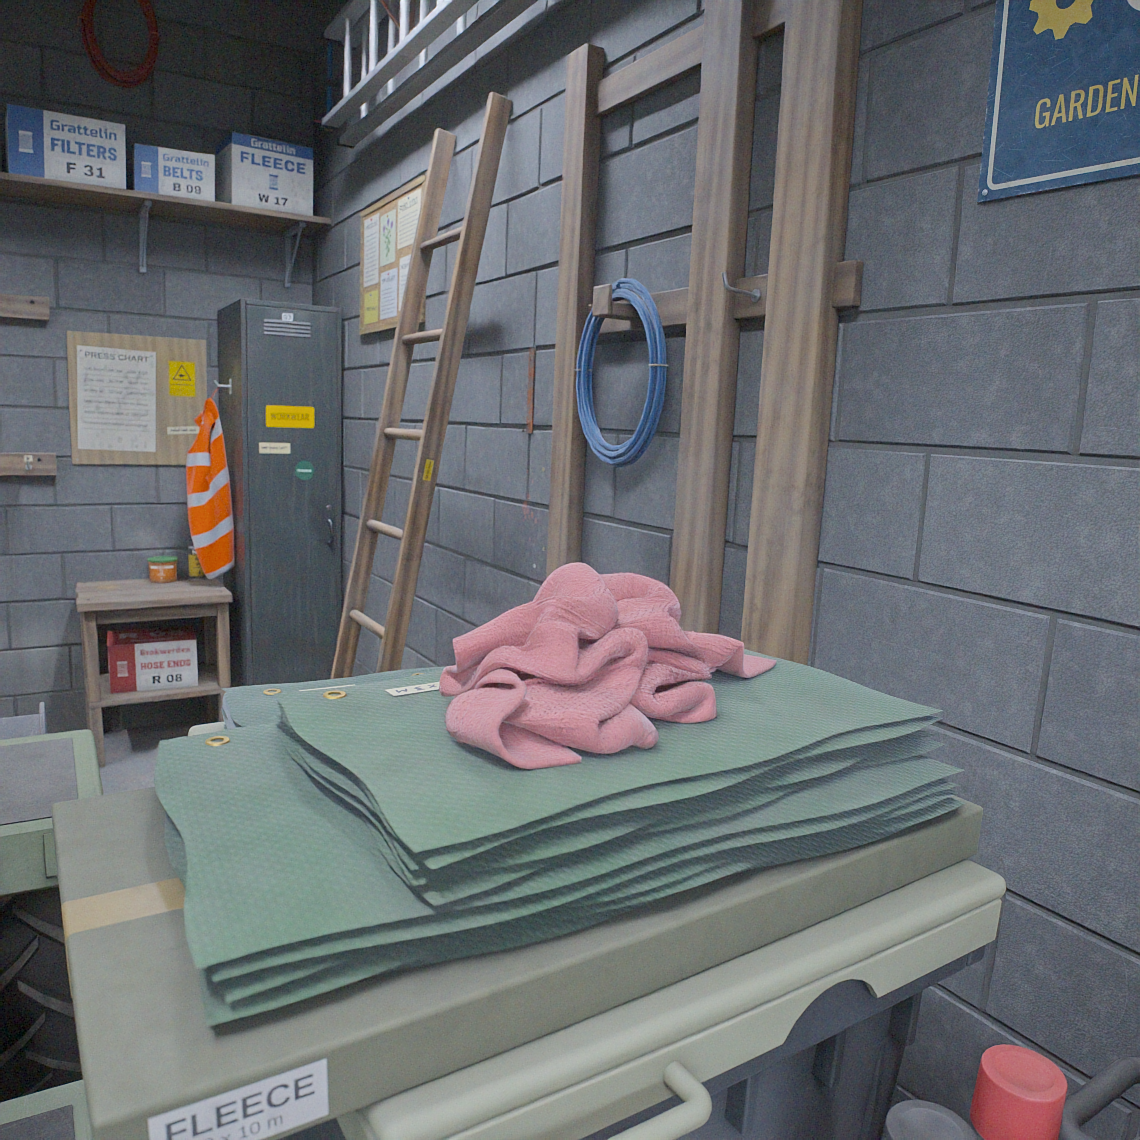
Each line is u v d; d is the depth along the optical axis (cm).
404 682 82.5
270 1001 47.0
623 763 64.8
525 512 229.2
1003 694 116.4
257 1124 43.9
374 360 323.5
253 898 51.6
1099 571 104.5
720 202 151.7
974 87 114.2
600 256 193.0
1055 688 110.1
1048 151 105.8
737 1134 68.4
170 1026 46.3
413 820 54.8
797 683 87.5
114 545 365.0
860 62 129.7
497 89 229.7
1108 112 99.3
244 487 339.5
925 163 121.6
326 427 352.5
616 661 74.0
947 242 119.5
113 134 314.9
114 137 315.3
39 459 340.2
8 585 345.9
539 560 224.2
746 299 151.2
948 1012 125.9
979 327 116.3
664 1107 58.7
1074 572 107.2
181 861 59.3
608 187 188.6
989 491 116.6
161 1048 44.6
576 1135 53.0
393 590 229.8
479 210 223.4
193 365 367.7
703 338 157.8
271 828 60.7
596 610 74.0
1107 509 103.3
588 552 203.9
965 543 120.2
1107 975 105.5
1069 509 107.3
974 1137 55.1
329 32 304.3
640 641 74.1
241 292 374.0
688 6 162.5
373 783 60.1
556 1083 51.6
